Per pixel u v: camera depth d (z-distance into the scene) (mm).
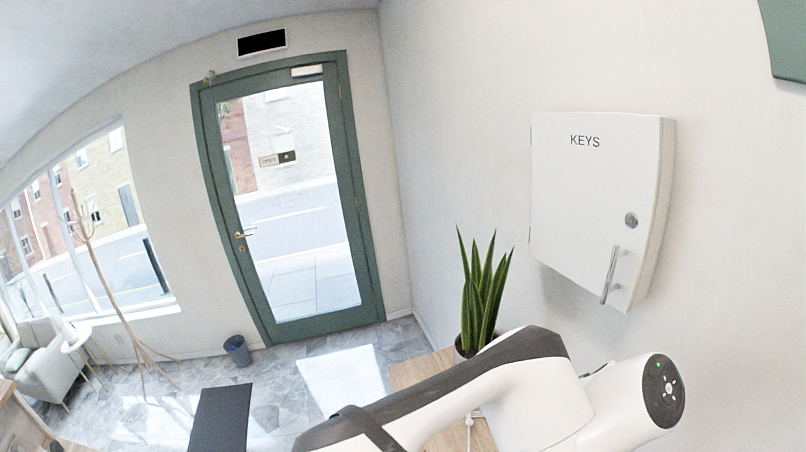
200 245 1610
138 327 1571
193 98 1281
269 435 1236
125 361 1572
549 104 512
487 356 190
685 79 208
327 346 2022
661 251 328
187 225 1536
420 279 1899
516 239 762
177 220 1498
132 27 639
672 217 298
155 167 1329
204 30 1081
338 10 1389
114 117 1097
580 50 379
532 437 157
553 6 385
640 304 379
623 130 295
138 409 1158
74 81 641
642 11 220
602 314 479
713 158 204
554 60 451
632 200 310
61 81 527
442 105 1012
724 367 185
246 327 1913
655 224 294
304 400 1518
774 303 112
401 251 2110
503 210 798
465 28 704
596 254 400
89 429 746
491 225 883
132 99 1098
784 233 100
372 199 1908
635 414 123
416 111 1290
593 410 174
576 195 422
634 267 323
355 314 2173
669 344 308
